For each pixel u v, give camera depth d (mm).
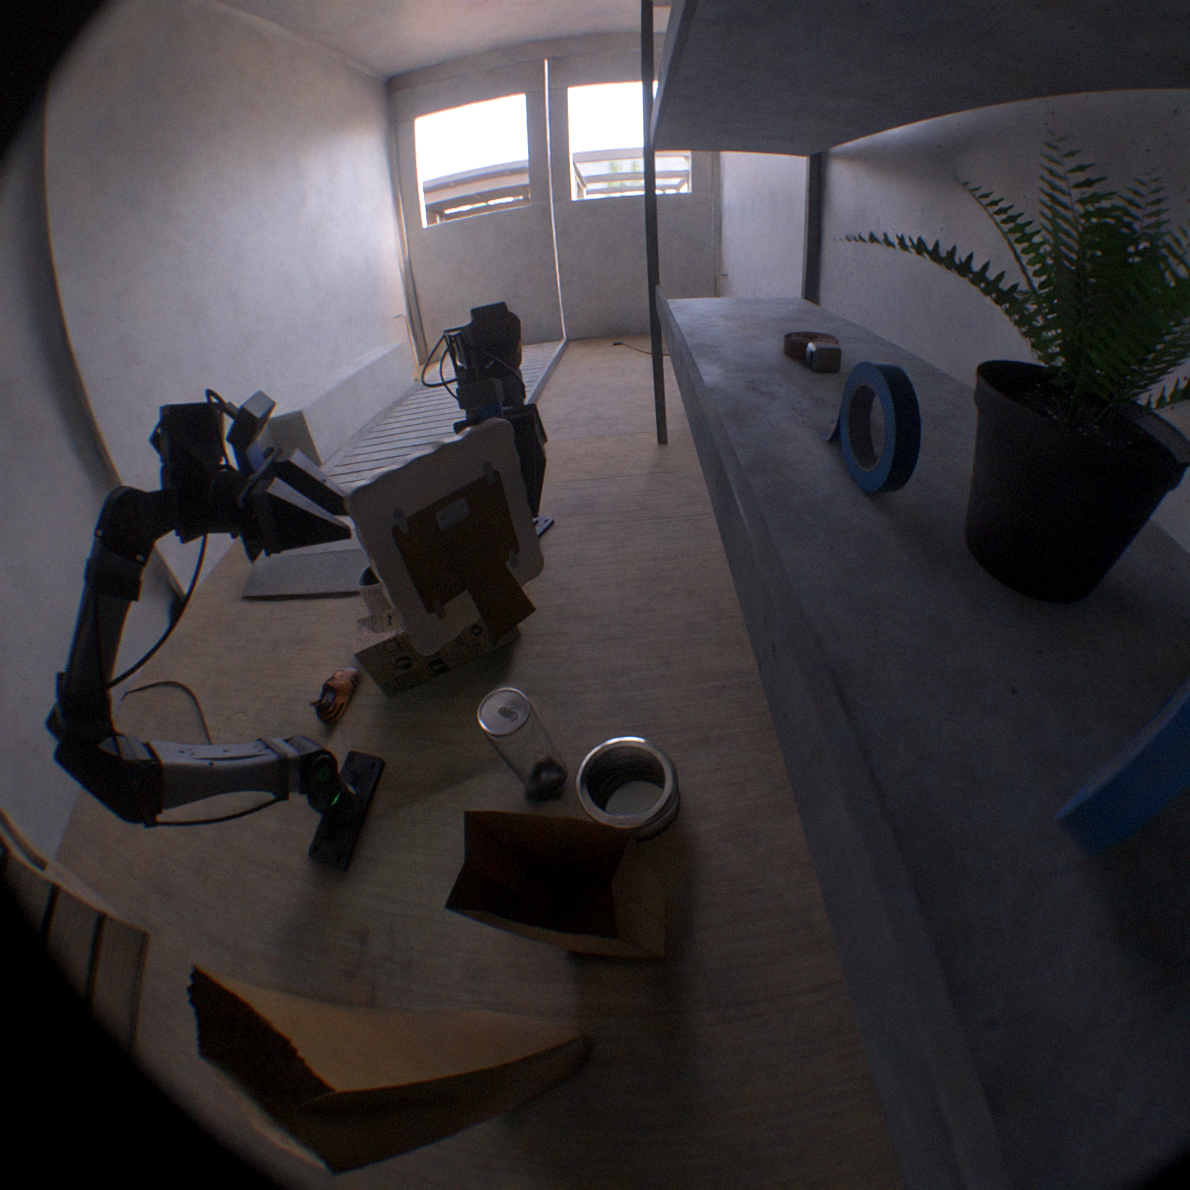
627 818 448
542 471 523
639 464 1259
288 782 333
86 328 331
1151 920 81
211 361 822
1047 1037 61
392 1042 97
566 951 352
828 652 220
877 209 770
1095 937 86
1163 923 77
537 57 1563
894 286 779
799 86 437
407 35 1045
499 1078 123
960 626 229
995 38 207
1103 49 152
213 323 804
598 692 666
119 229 343
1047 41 179
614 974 335
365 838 418
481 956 328
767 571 205
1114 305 140
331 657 669
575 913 392
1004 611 236
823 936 371
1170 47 101
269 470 307
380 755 530
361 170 1457
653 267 1068
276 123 798
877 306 859
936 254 186
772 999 313
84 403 373
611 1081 226
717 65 375
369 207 1611
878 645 222
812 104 512
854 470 352
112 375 447
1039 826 132
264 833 368
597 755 514
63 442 324
